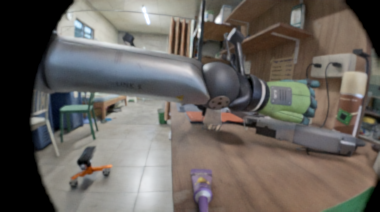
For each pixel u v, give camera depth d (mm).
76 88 168
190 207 163
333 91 589
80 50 153
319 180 228
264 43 927
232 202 176
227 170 244
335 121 367
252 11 1073
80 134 2176
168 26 5099
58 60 143
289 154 323
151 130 2694
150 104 5389
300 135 312
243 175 233
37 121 1245
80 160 1094
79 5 2709
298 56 774
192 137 376
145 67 179
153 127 2871
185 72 195
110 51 167
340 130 351
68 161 1442
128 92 189
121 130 2548
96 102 3014
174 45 2831
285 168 262
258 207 170
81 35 3235
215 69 213
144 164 1605
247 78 257
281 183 218
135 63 175
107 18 4341
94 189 1134
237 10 1086
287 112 273
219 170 242
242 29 1420
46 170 1203
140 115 3694
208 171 231
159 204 1092
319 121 655
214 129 426
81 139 2010
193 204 168
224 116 609
